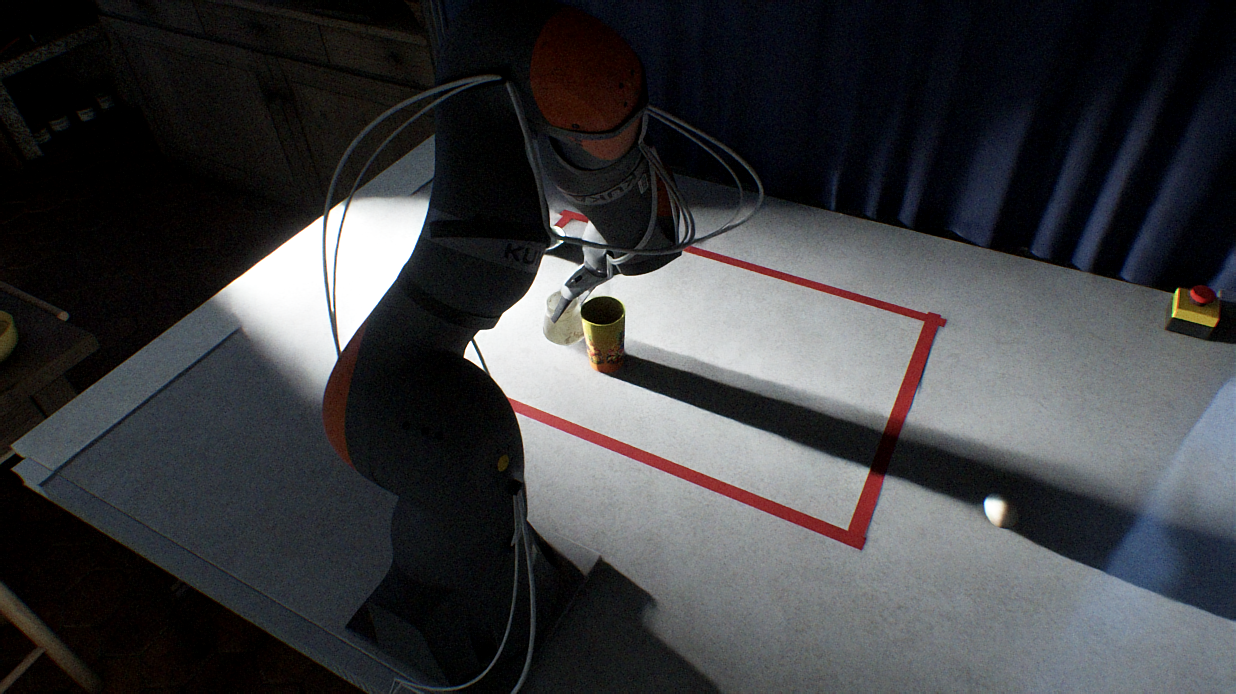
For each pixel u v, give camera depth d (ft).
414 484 2.853
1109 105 4.815
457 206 2.804
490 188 2.809
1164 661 3.521
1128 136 4.897
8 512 7.603
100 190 11.825
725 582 3.899
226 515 4.330
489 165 2.831
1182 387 4.668
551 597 3.757
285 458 4.600
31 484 4.654
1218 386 4.660
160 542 4.235
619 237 3.746
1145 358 4.850
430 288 2.850
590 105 2.740
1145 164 4.906
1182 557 3.880
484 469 2.874
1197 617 3.659
